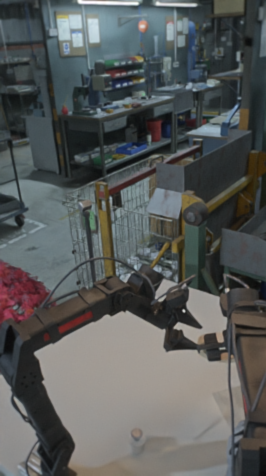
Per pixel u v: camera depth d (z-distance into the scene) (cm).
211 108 983.6
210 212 236.8
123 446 107.0
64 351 140.6
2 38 763.6
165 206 211.2
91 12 524.9
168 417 114.3
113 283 87.9
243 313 71.3
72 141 550.7
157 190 214.4
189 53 708.4
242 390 57.5
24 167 614.7
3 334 77.3
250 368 61.9
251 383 59.7
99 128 487.6
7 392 125.6
